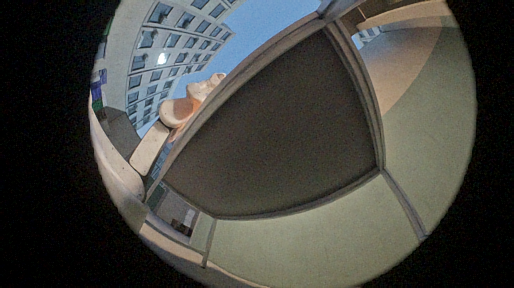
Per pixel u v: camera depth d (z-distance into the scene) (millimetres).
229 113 319
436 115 358
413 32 1065
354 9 1563
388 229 203
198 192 539
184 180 495
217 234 789
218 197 532
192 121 284
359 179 458
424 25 733
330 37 234
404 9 508
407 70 887
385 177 356
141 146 205
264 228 715
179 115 434
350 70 263
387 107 894
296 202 521
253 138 350
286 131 341
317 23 202
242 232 744
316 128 339
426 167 271
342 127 340
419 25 879
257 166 397
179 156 403
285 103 310
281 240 535
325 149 370
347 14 1630
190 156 395
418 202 175
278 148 364
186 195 613
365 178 444
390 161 549
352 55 234
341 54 249
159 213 1543
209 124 333
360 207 466
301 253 365
